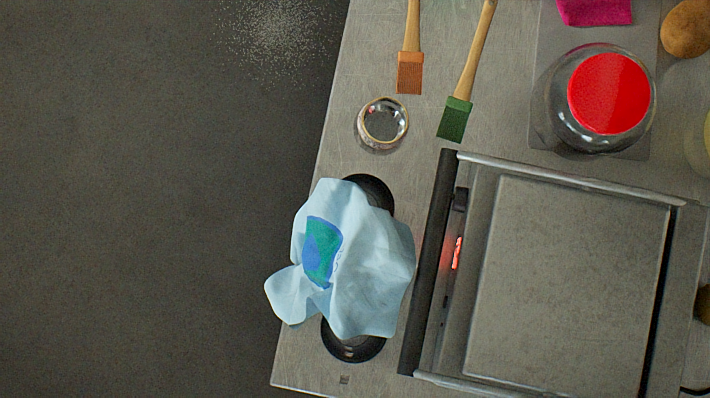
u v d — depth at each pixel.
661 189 2.297
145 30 3.228
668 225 2.164
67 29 3.226
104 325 3.140
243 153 3.194
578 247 2.109
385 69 2.317
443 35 2.326
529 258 2.106
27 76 3.211
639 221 2.115
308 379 2.251
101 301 3.147
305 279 2.200
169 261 3.160
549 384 2.082
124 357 3.132
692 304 2.111
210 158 3.192
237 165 3.190
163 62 3.219
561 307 2.097
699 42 2.272
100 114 3.202
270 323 3.145
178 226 3.171
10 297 3.146
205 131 3.200
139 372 3.128
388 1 2.332
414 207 2.288
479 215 2.186
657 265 2.107
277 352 2.256
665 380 2.096
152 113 3.203
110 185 3.181
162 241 3.166
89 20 3.229
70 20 3.229
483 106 2.311
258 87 3.214
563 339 2.091
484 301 2.097
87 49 3.221
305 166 3.192
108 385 3.123
